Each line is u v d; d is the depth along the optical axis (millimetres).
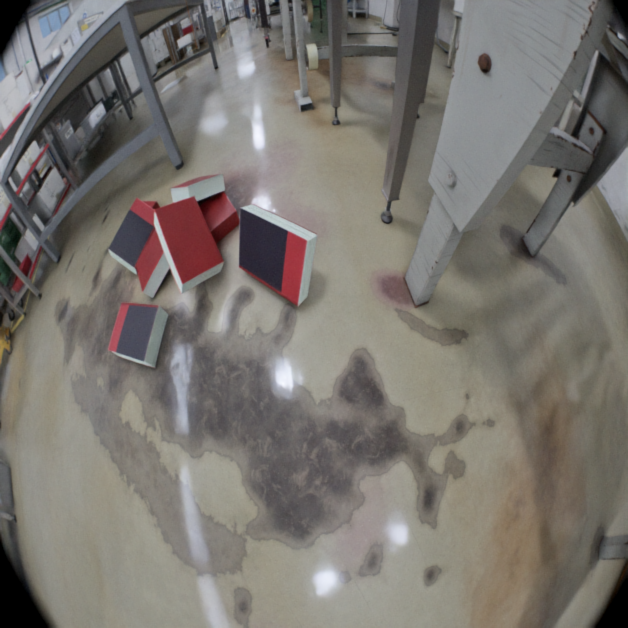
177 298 568
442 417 412
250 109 1041
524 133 144
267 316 531
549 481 292
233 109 1076
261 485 382
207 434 423
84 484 324
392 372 461
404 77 332
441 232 357
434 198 354
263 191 717
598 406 313
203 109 1167
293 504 366
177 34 2873
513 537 265
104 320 556
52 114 491
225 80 1416
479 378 435
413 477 371
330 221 640
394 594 271
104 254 695
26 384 425
